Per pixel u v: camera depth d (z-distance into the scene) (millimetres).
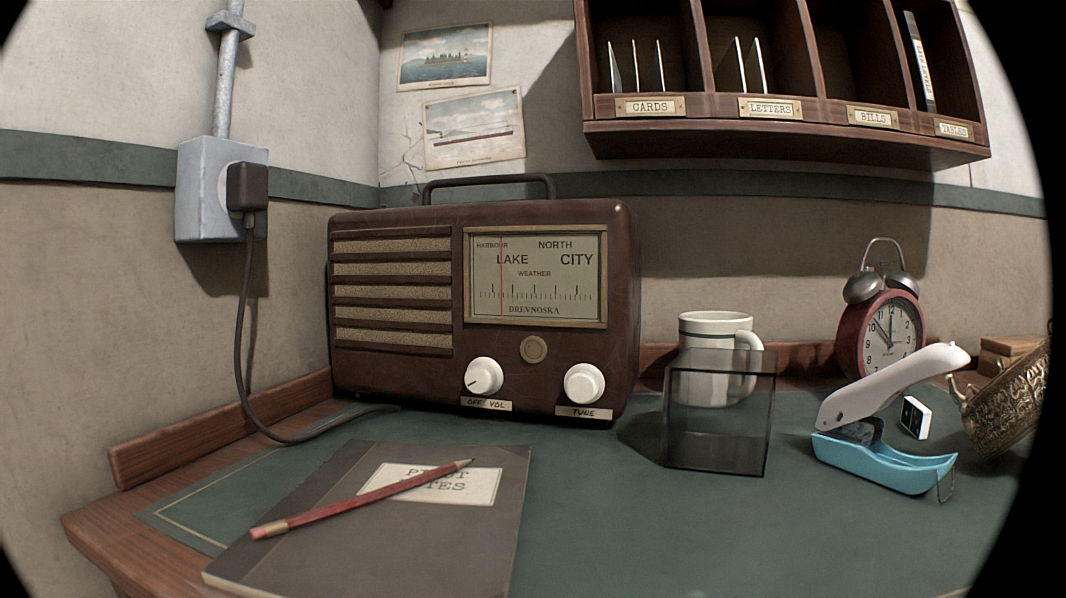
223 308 400
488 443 403
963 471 214
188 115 342
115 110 266
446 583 201
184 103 335
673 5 511
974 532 149
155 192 318
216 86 357
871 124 364
